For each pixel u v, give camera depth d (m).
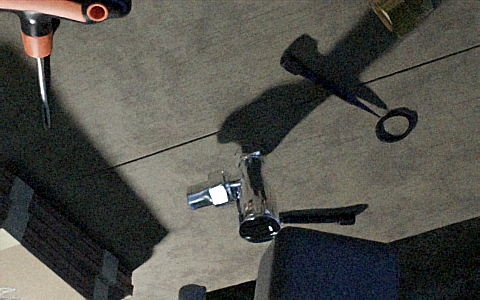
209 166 0.415
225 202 0.376
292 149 0.409
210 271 0.517
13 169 0.402
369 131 0.401
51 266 0.402
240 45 0.340
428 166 0.433
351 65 0.356
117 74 0.348
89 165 0.405
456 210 0.478
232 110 0.377
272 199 0.355
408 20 0.294
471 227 1.810
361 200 0.458
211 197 0.377
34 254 0.387
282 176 0.429
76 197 0.430
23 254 0.384
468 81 0.373
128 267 0.504
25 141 0.383
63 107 0.364
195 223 0.464
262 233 0.349
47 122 0.372
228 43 0.338
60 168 0.405
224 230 0.473
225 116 0.380
